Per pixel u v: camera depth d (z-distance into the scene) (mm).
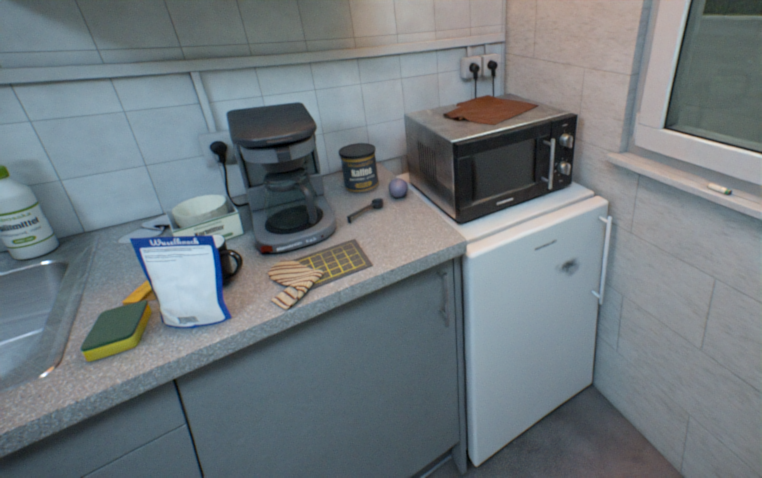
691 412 1365
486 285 1189
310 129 1008
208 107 1213
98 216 1190
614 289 1499
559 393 1582
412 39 1475
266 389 953
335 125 1428
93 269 1041
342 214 1214
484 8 1590
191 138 1231
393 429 1211
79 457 807
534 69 1581
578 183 1520
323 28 1313
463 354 1329
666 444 1487
